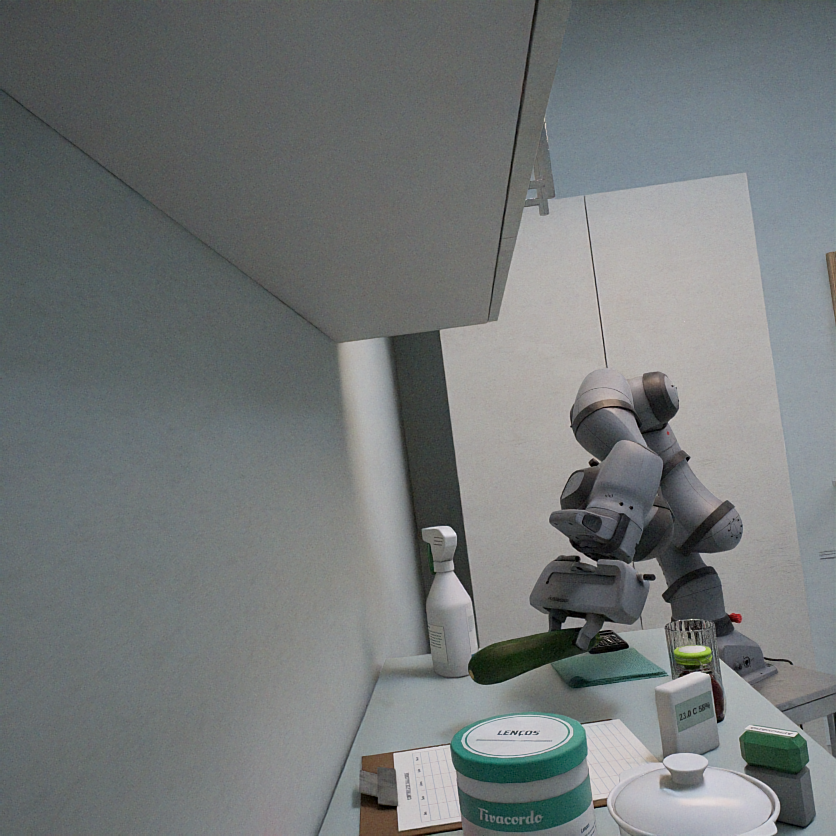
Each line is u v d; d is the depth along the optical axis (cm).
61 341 45.0
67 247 47.1
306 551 100.5
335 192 64.1
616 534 110.9
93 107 44.8
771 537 229.0
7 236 40.8
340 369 148.9
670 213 233.0
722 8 279.4
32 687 37.9
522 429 233.9
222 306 77.4
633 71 280.6
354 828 83.4
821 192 275.8
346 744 110.0
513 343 234.7
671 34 280.2
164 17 36.9
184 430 62.7
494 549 233.6
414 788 90.3
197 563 61.8
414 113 51.0
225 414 73.9
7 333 39.6
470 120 53.2
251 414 82.9
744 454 230.0
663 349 232.1
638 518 113.9
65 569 42.2
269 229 71.8
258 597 77.0
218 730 61.7
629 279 233.2
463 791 58.6
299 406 107.6
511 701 117.2
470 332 235.6
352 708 117.7
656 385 153.0
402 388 282.6
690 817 62.9
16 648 37.0
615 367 232.8
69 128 47.0
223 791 61.1
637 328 232.7
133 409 53.5
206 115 47.5
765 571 228.9
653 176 279.3
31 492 40.0
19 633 37.4
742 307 231.1
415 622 231.6
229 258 79.8
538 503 233.1
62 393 44.3
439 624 133.1
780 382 275.0
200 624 60.8
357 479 152.6
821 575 272.6
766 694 158.9
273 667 79.0
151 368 57.6
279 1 36.8
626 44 281.0
